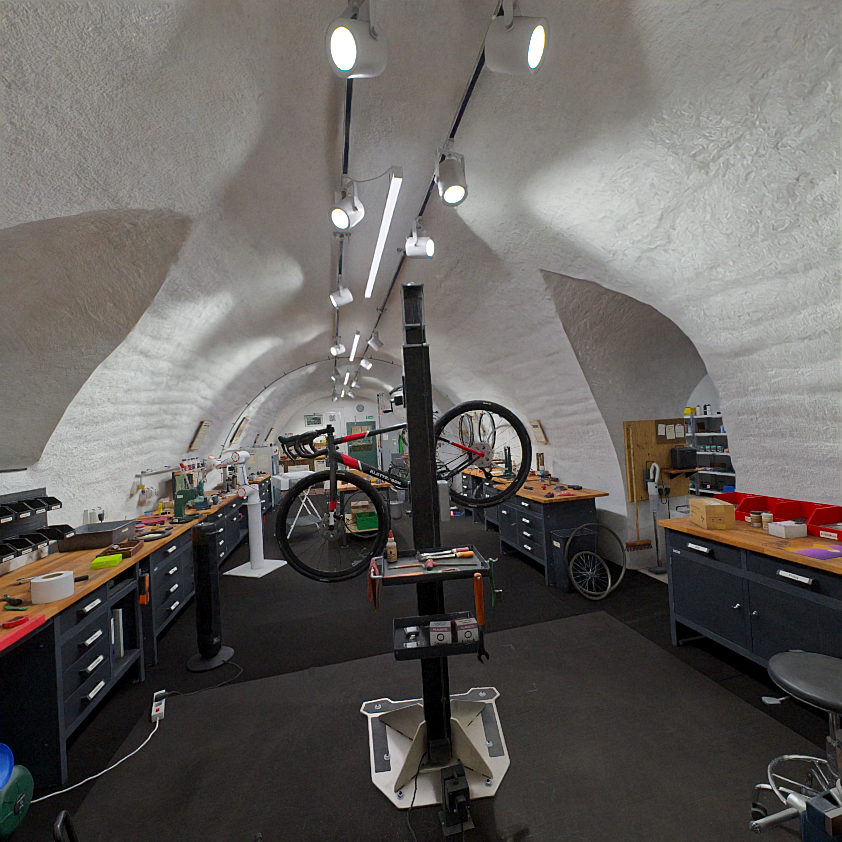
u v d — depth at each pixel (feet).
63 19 3.697
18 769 5.238
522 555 15.421
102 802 5.617
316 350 21.462
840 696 4.039
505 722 6.733
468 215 8.846
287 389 29.510
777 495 8.588
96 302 8.263
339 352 18.767
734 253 6.789
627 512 13.333
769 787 4.749
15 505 7.713
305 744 6.504
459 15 4.747
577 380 13.294
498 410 8.365
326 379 33.152
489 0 4.586
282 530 7.925
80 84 4.300
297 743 6.535
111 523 10.501
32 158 4.671
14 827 5.020
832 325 6.479
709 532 7.755
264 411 29.584
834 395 7.034
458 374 21.145
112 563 7.845
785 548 6.573
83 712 6.547
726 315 7.795
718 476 25.171
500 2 4.452
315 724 6.949
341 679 8.203
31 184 4.917
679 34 4.597
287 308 13.725
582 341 12.157
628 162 6.372
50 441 8.675
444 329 16.508
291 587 13.511
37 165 4.773
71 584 6.408
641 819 4.941
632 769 5.666
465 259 10.746
